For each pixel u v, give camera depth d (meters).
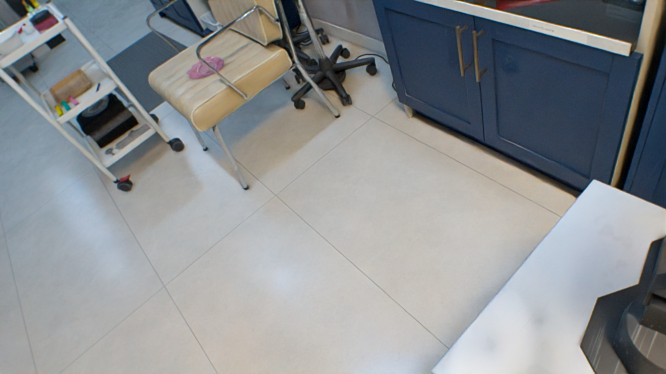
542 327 0.665
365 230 1.644
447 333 1.318
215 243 1.827
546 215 1.464
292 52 1.793
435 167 1.735
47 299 1.919
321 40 2.535
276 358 1.429
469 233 1.508
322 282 1.558
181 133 2.424
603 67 1.012
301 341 1.441
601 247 0.714
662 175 1.113
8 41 1.662
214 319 1.593
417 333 1.345
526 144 1.435
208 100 1.630
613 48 0.954
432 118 1.887
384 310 1.424
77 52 3.734
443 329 1.329
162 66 1.913
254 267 1.688
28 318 1.881
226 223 1.881
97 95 1.941
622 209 0.744
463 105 1.554
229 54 1.815
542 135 1.346
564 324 0.658
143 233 2.000
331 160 1.933
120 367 1.583
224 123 2.359
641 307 0.563
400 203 1.674
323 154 1.972
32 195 2.497
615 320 0.632
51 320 1.832
